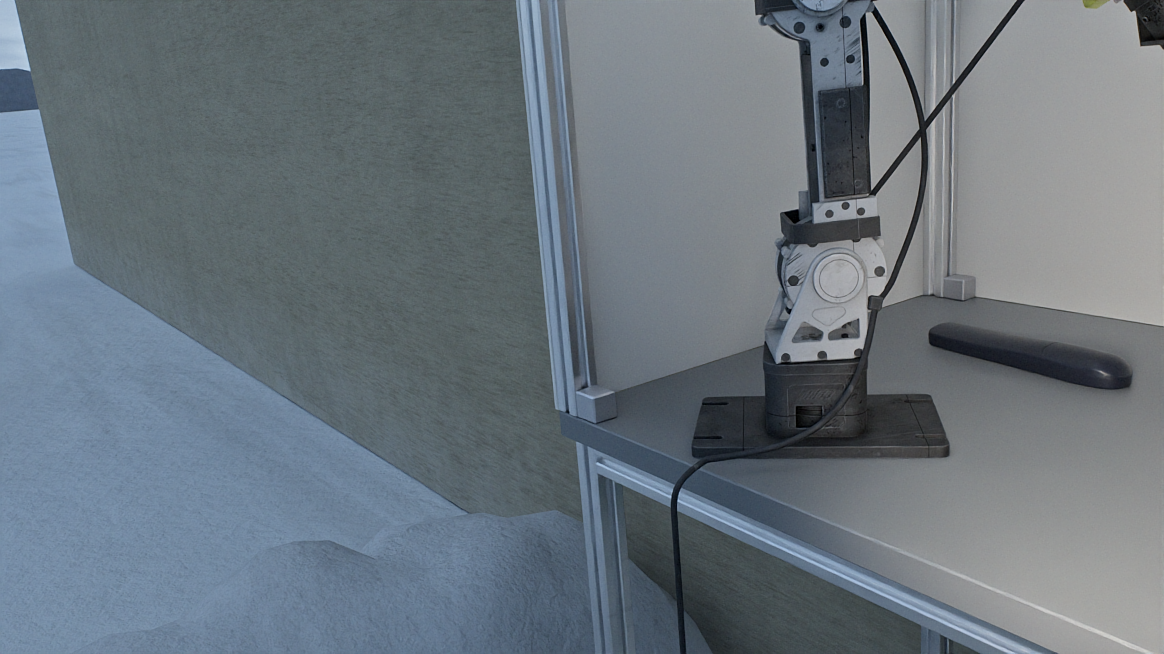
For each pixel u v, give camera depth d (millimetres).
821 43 779
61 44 6230
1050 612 598
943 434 841
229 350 4649
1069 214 1168
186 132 4408
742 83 1072
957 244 1297
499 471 2696
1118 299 1144
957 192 1280
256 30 3426
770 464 836
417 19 2499
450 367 2795
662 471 883
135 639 1536
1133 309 1133
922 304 1278
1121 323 1134
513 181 2306
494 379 2600
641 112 1000
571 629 1726
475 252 2528
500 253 2428
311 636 1574
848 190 805
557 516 1961
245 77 3623
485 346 2599
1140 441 822
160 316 5689
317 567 1667
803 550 785
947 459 818
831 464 826
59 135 7021
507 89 2239
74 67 6065
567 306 951
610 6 956
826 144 795
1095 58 1104
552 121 905
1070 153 1150
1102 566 642
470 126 2407
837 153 797
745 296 1130
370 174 2936
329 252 3343
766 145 1109
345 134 3017
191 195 4575
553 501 2494
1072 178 1155
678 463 862
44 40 6666
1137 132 1086
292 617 1595
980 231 1266
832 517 736
